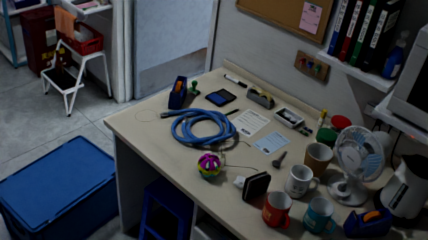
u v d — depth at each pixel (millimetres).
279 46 1692
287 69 1712
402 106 1010
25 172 1825
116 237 1962
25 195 1710
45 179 1810
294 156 1465
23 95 2855
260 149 1472
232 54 1911
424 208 1222
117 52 2651
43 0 3112
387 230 1174
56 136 2532
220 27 1895
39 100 2831
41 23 2846
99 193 1875
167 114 1556
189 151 1414
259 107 1707
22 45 3140
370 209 1282
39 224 1595
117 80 2803
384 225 1152
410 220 1225
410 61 947
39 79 3062
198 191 1260
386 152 1205
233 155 1427
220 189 1280
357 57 1245
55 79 2703
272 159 1436
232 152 1440
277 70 1754
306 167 1285
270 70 1782
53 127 2602
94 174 1887
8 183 1750
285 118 1635
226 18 1844
